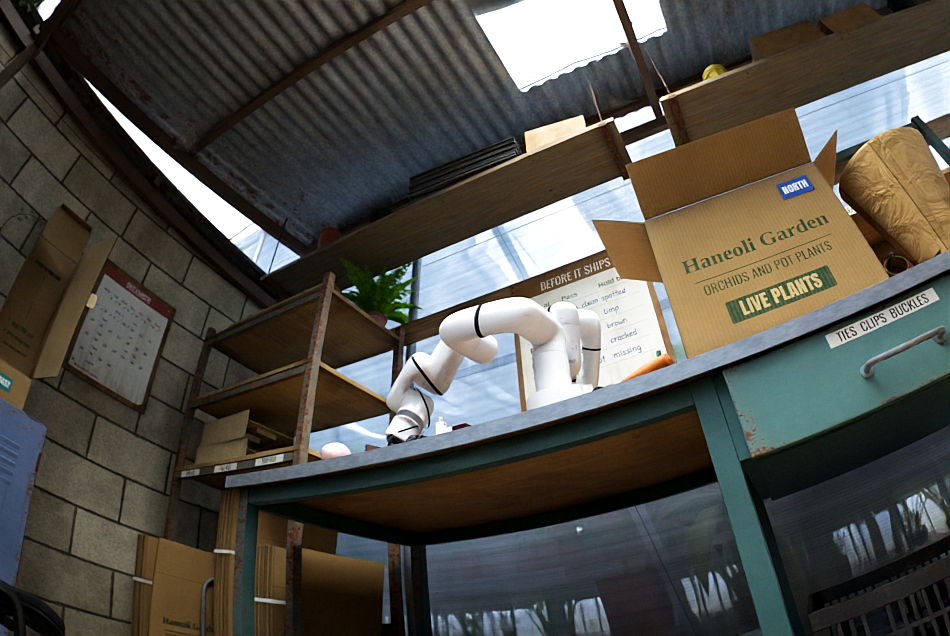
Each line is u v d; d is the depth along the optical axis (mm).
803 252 890
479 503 1157
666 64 2356
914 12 1776
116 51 1474
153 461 1368
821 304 813
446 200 2062
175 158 1854
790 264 883
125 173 1657
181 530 1332
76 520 889
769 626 499
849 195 1070
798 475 853
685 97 1918
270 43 1760
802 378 686
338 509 1086
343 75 1977
